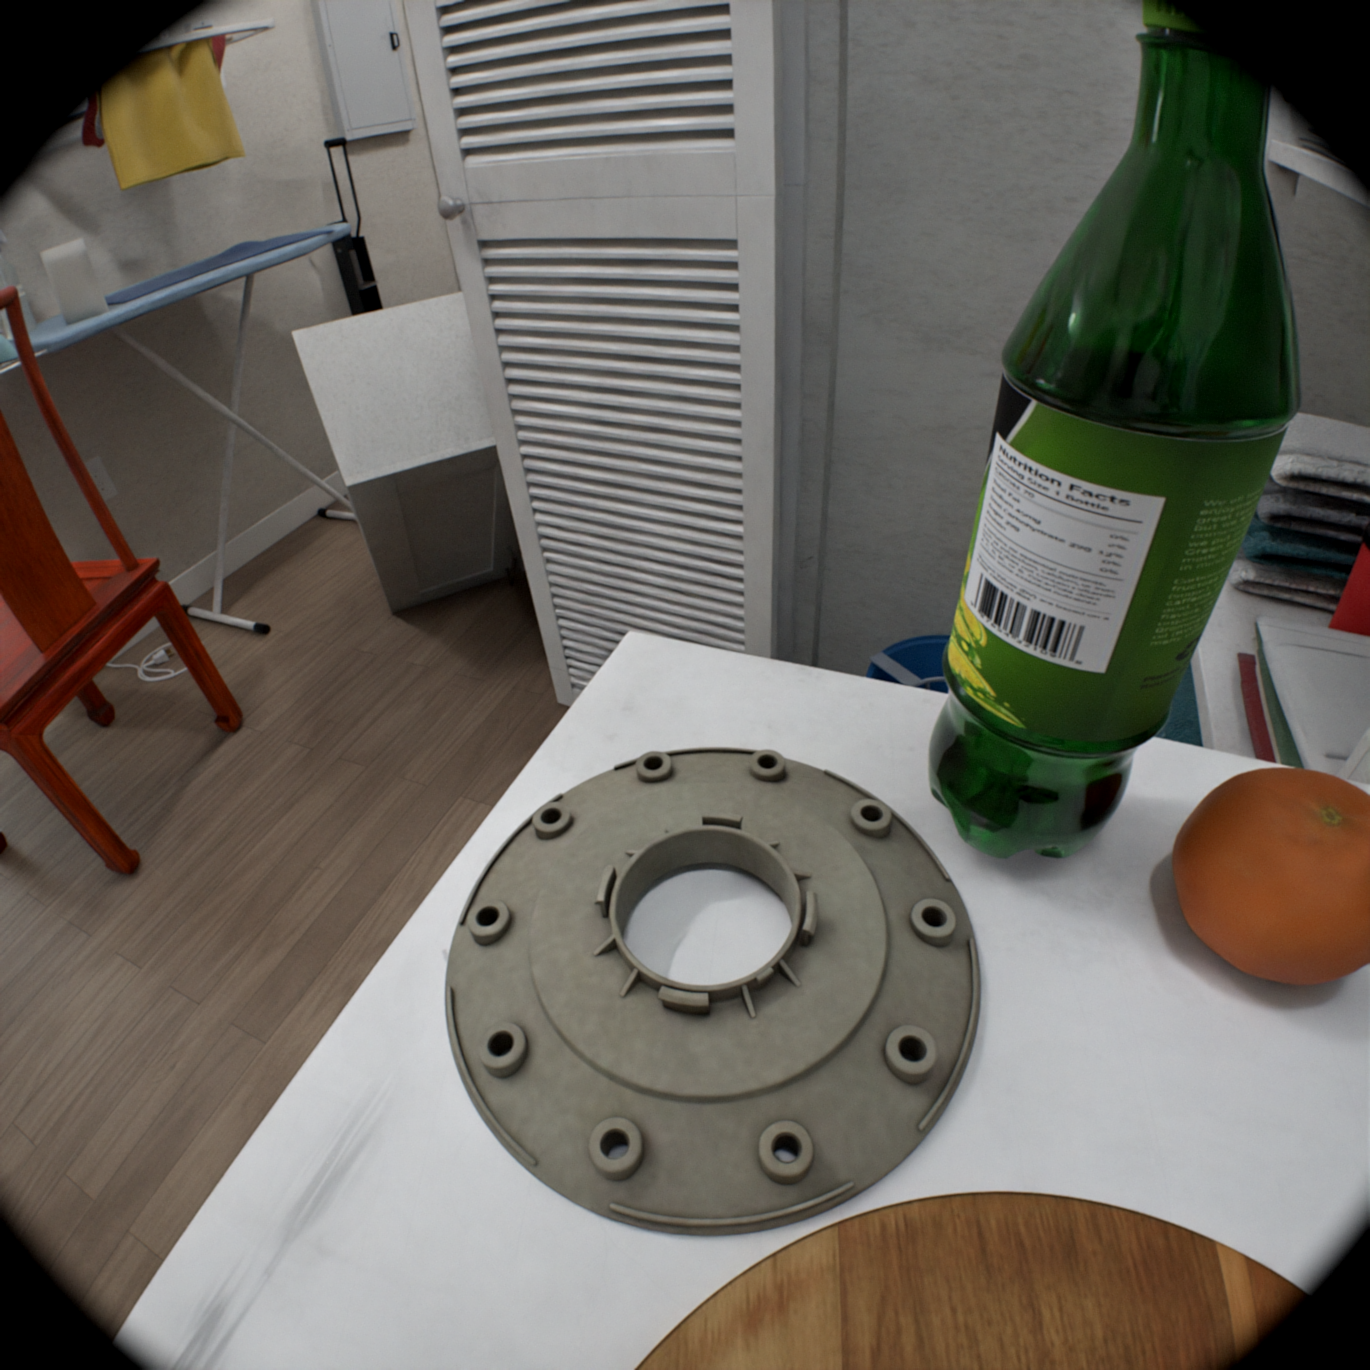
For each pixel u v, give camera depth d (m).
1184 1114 0.175
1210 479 0.136
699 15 0.738
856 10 0.829
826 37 0.827
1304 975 0.178
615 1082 0.183
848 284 1.064
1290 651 0.455
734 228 0.869
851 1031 0.186
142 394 1.879
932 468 1.198
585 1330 0.152
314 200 2.209
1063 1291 0.142
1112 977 0.206
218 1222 0.169
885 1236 0.154
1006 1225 0.153
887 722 0.290
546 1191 0.175
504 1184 0.177
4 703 1.098
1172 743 0.272
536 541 1.379
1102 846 0.240
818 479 1.235
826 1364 0.136
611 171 0.888
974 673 0.196
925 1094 0.182
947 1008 0.198
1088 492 0.147
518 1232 0.168
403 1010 0.213
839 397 1.182
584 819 0.250
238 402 2.168
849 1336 0.140
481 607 2.025
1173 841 0.239
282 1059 1.108
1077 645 0.168
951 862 0.240
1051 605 0.166
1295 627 0.477
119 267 1.715
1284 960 0.178
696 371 1.022
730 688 0.312
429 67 0.890
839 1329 0.141
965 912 0.223
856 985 0.195
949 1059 0.189
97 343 1.724
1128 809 0.250
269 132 1.984
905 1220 0.156
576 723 0.302
